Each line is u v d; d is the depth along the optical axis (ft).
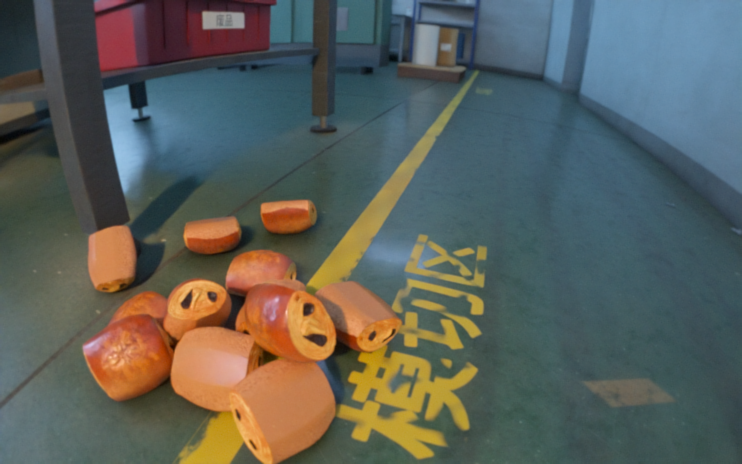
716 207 3.089
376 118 4.992
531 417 1.122
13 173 3.067
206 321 1.198
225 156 3.360
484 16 16.963
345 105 5.803
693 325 1.492
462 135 4.440
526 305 1.657
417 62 10.625
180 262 1.822
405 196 2.678
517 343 1.440
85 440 0.894
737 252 2.222
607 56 7.382
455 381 1.268
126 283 1.518
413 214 2.430
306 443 0.957
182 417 1.053
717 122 3.122
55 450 0.830
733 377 1.159
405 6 17.943
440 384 1.256
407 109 5.746
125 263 1.504
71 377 1.095
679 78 4.029
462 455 1.008
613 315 1.586
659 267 1.983
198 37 2.285
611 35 7.061
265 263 1.571
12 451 0.770
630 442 0.985
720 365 1.234
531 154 3.963
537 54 17.045
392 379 1.275
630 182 3.472
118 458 0.874
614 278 1.867
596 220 2.534
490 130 4.853
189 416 1.061
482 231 2.275
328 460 0.985
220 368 1.065
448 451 1.022
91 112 1.387
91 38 1.255
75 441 0.880
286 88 7.573
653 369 1.266
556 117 6.675
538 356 1.373
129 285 1.618
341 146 3.712
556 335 1.477
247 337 1.138
